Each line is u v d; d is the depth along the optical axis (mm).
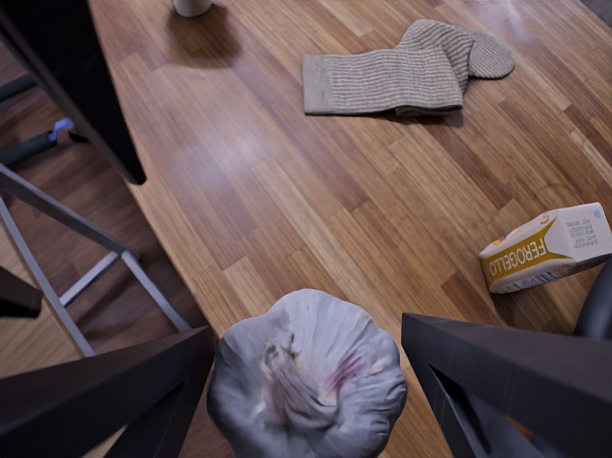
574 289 274
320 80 329
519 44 358
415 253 283
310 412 64
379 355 80
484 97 332
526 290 274
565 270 188
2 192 1292
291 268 279
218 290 273
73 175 1313
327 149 310
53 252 1218
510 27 366
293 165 305
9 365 370
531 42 360
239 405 72
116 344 1126
